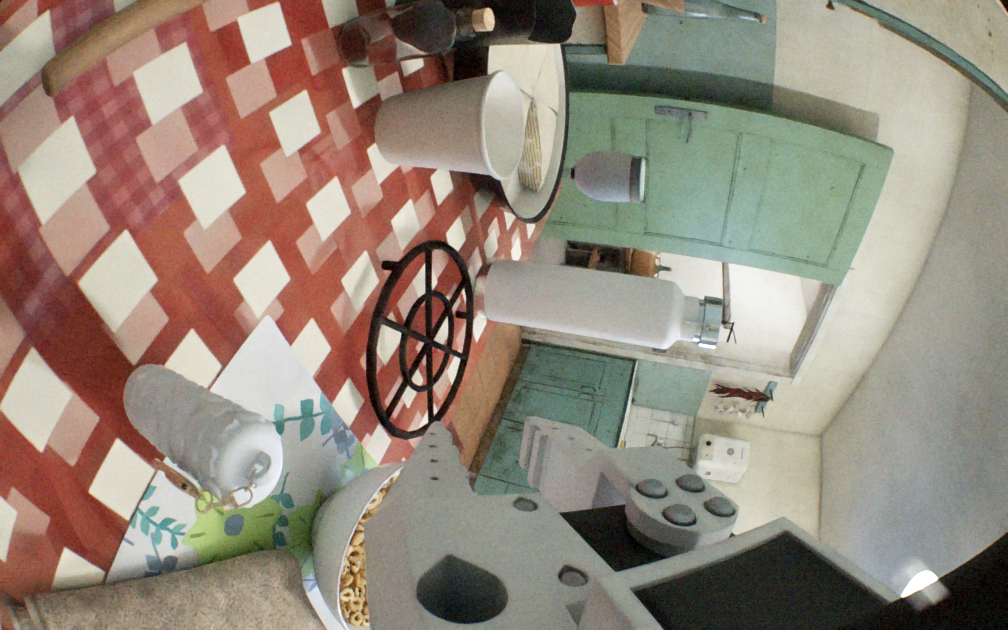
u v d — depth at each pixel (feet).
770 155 4.968
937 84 2.857
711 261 14.609
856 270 5.970
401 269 1.067
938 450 3.921
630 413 11.101
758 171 5.260
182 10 0.366
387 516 0.224
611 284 1.486
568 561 0.195
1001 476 2.052
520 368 10.539
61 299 0.515
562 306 1.528
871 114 4.021
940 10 0.687
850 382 7.767
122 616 0.355
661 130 5.439
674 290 1.424
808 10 3.464
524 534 0.215
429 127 0.878
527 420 0.483
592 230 7.468
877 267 5.685
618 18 1.788
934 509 3.555
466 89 0.835
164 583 0.478
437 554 0.190
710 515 0.221
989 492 2.239
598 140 5.969
